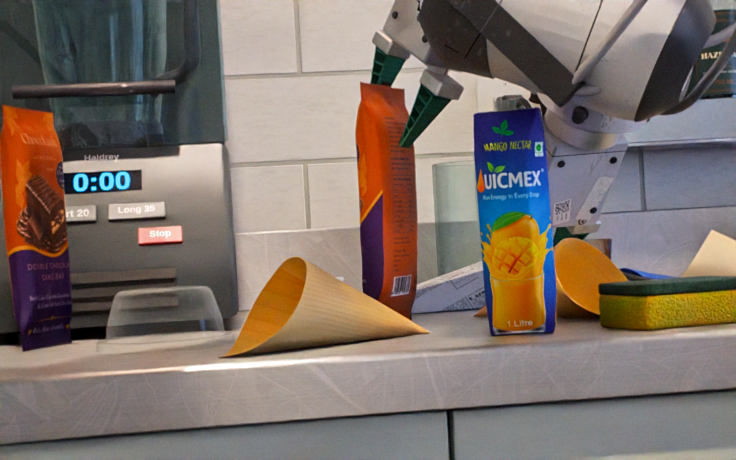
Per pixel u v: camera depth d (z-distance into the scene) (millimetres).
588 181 983
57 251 1056
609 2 782
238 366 809
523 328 898
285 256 1449
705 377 848
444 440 841
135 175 1143
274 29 1469
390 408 821
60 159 1072
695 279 906
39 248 1032
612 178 990
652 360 844
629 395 842
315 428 830
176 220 1125
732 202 1538
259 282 1445
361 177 996
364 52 1482
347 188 1478
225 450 823
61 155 1075
